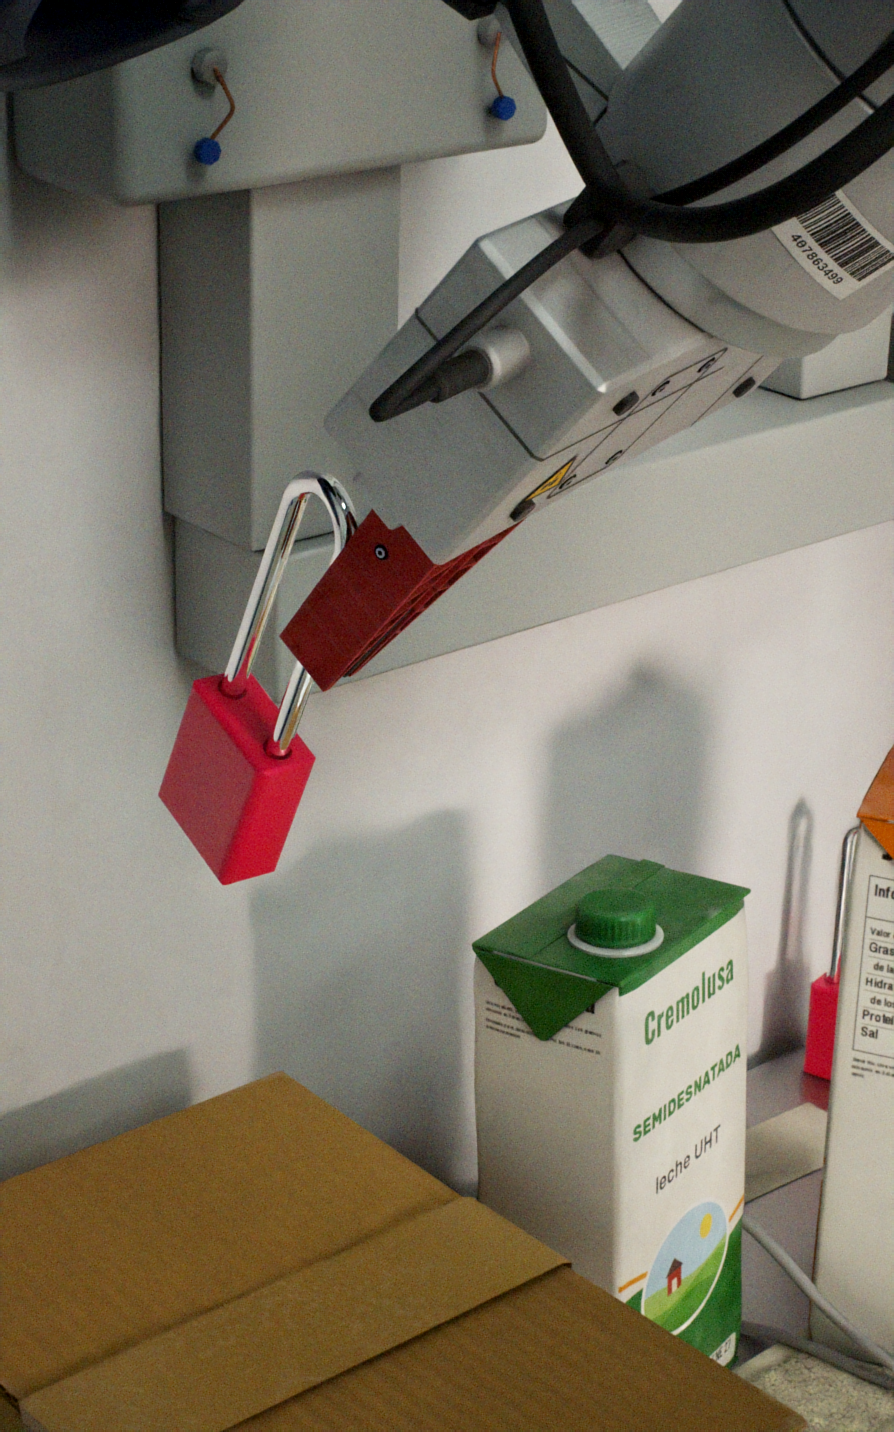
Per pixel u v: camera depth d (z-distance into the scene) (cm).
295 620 70.1
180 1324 84.0
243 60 81.6
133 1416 79.7
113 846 96.2
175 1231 88.4
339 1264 86.8
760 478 103.4
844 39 52.4
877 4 51.7
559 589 98.2
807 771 121.0
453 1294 85.5
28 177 85.3
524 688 107.3
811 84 53.1
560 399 55.3
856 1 52.0
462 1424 79.9
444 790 106.2
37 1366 82.0
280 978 103.6
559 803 110.8
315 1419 80.0
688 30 55.3
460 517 58.0
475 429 56.9
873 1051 97.6
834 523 107.2
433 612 94.4
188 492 91.3
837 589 118.3
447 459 57.6
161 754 96.3
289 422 88.6
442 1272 86.6
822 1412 100.0
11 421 87.7
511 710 107.3
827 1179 100.3
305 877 102.8
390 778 104.1
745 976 96.8
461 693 105.1
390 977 107.6
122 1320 84.1
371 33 84.4
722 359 61.1
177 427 90.8
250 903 101.4
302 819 101.7
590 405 55.1
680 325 57.2
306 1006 105.0
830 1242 101.2
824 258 55.3
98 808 95.2
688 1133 95.1
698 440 101.7
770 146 50.7
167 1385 81.0
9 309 86.4
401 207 95.5
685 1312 97.6
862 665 121.1
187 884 99.0
